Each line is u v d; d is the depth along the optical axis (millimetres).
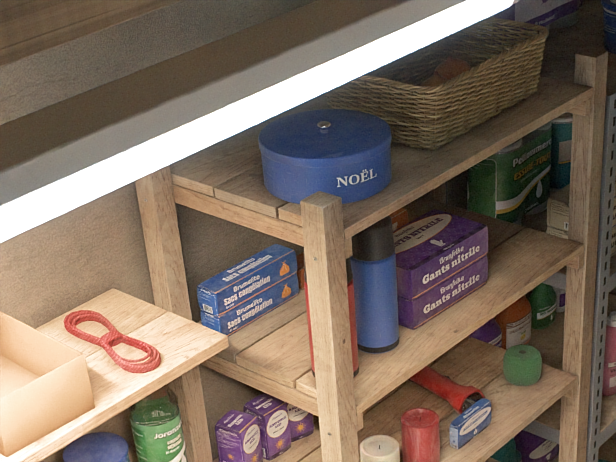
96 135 954
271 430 2396
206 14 2073
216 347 1938
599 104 2310
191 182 2037
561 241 2460
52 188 941
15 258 1932
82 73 1918
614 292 3322
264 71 1071
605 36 2539
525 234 2495
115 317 2019
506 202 2721
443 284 2228
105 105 998
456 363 2682
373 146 1902
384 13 1169
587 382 2651
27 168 915
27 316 1986
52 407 1740
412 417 2349
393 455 2249
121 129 971
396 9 1180
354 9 1174
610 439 3438
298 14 1172
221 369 2217
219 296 2179
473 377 2632
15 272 1941
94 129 956
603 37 2559
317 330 1921
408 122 2058
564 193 2621
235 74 1046
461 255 2239
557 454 3371
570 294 2533
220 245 2276
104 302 2063
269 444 2406
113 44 1946
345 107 2130
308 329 2059
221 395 2411
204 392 2371
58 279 2011
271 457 2425
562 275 2603
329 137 1938
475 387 2600
